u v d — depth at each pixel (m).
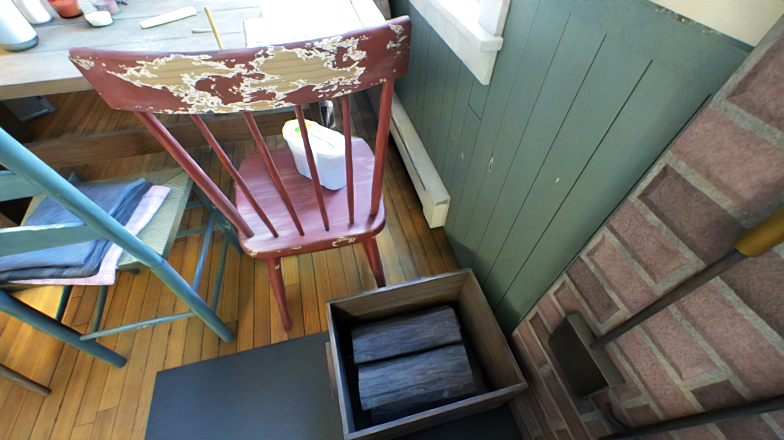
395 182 1.567
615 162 0.502
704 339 0.376
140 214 0.832
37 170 0.477
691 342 0.392
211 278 1.239
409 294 0.971
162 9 0.962
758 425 0.340
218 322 0.996
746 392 0.345
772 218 0.278
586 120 0.540
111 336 1.100
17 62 0.748
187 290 0.845
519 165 0.751
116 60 0.372
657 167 0.390
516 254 0.841
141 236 0.804
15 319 1.140
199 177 0.583
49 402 0.974
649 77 0.427
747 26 0.324
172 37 0.834
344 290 1.204
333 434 0.914
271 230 0.764
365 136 1.801
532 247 0.765
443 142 1.188
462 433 0.914
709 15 0.352
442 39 1.024
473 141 0.954
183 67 0.380
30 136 1.779
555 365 0.681
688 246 0.373
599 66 0.496
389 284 1.218
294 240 0.794
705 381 0.384
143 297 1.191
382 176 0.704
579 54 0.528
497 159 0.841
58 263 0.712
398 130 1.621
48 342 1.088
